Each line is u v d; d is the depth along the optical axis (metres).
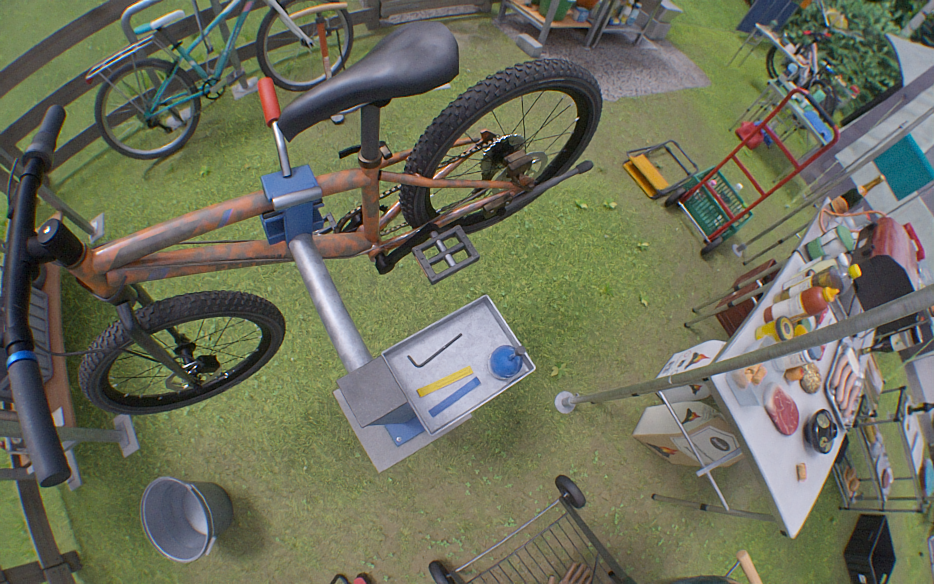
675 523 1.196
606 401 1.340
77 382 0.886
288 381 1.142
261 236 1.309
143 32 0.776
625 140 1.949
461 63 1.944
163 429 0.955
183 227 0.326
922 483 0.826
